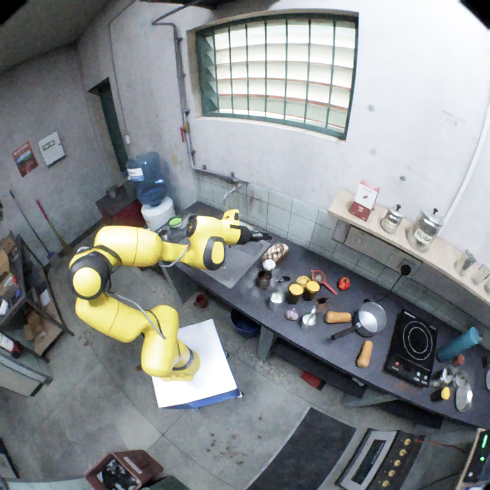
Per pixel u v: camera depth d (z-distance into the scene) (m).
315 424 1.153
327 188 0.896
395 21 0.208
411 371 0.615
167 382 0.801
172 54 0.777
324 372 1.140
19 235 1.587
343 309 0.935
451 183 0.478
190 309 1.883
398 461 0.541
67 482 0.331
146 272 2.187
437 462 0.416
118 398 1.267
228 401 1.327
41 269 1.990
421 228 0.539
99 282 0.394
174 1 0.328
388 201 0.731
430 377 0.568
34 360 1.148
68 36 0.684
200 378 0.822
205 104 1.038
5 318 0.861
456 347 0.545
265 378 1.447
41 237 1.977
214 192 1.401
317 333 0.864
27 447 0.563
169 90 0.995
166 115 1.166
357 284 1.028
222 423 1.205
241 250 1.426
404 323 0.779
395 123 0.511
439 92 0.307
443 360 0.620
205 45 0.753
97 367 1.429
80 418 1.054
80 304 0.418
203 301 1.934
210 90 0.999
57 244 2.255
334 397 1.285
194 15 0.527
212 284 1.064
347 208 0.745
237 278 1.082
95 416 1.108
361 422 1.096
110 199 1.739
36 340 1.283
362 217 0.690
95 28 0.720
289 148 0.878
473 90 0.190
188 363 0.749
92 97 1.609
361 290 1.001
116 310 0.483
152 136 1.405
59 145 1.616
